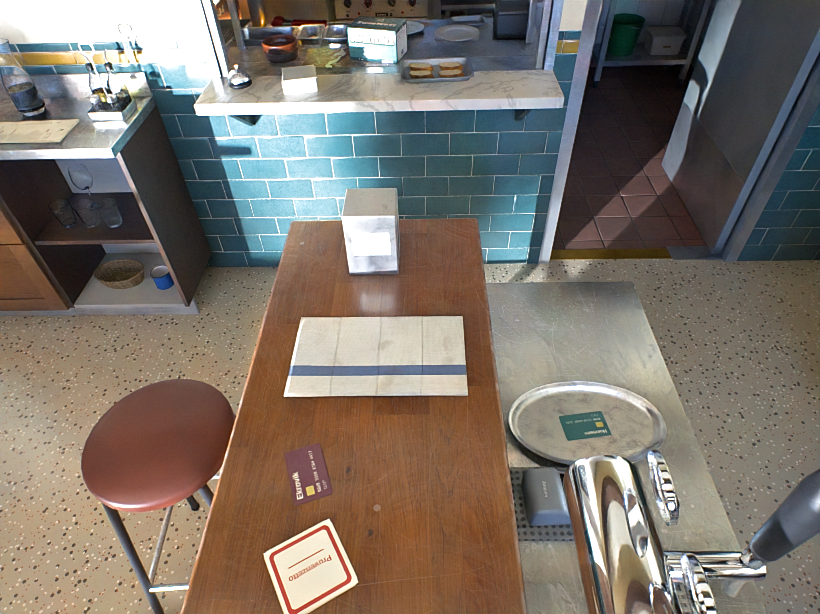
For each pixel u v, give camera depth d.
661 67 4.374
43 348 2.407
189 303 2.428
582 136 3.617
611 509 0.512
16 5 1.901
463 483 0.757
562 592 0.820
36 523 1.844
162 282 2.449
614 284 1.293
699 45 3.998
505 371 1.119
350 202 1.000
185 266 2.391
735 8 2.509
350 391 0.869
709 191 2.737
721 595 0.811
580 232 2.890
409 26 2.507
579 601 0.811
